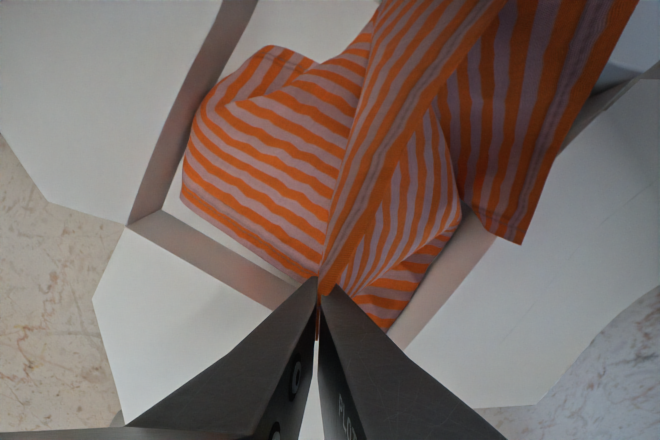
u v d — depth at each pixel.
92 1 0.135
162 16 0.143
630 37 0.133
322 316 0.083
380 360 0.066
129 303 0.205
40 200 0.236
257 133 0.178
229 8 0.150
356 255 0.132
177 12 0.143
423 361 0.199
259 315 0.206
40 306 0.273
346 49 0.165
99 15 0.138
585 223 0.147
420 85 0.095
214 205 0.214
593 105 0.144
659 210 0.138
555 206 0.151
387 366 0.064
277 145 0.184
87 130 0.167
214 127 0.181
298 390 0.082
